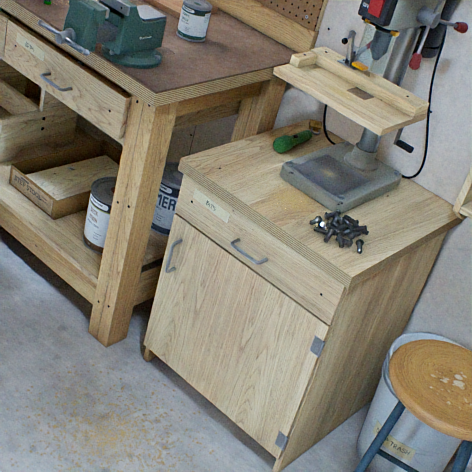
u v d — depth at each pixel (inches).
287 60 100.68
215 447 96.36
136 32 86.72
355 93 86.72
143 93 86.03
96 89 92.11
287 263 84.51
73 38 82.21
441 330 102.13
